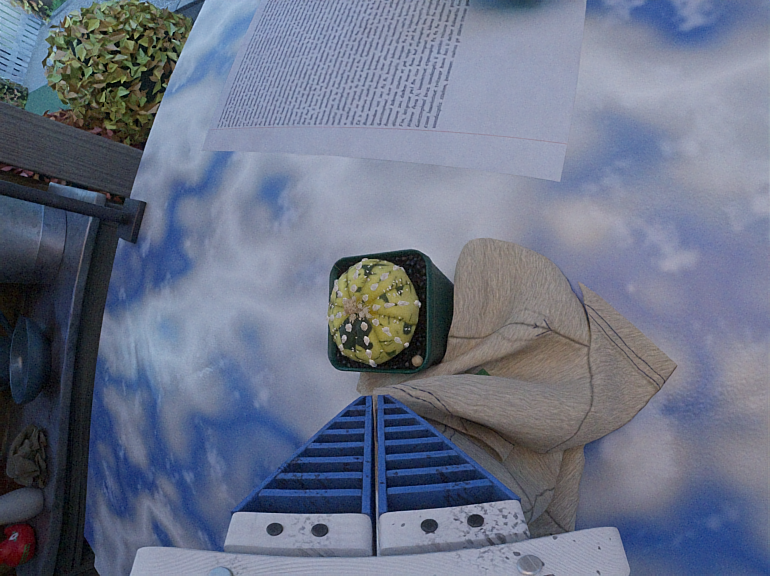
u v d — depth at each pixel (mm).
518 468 249
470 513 107
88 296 747
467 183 314
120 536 535
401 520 107
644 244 245
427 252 325
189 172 513
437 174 328
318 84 411
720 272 216
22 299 955
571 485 237
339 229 371
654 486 219
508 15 311
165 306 502
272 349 394
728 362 207
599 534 88
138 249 562
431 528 103
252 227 430
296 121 419
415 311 240
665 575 204
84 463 781
